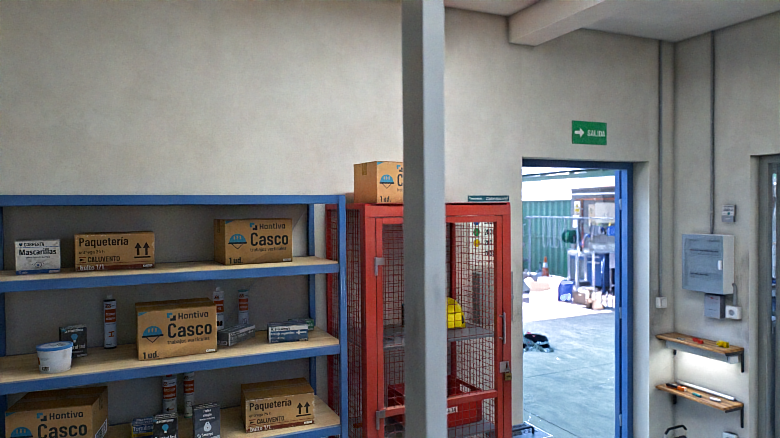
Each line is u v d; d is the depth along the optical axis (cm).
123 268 237.2
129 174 262.8
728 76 373.7
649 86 400.3
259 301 288.7
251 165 285.9
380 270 254.4
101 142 257.8
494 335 283.6
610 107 385.4
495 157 347.1
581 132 374.8
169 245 270.5
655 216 404.9
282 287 293.5
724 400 373.7
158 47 267.0
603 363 666.2
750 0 325.8
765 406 364.8
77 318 254.9
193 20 273.3
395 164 275.3
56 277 211.4
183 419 263.4
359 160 310.1
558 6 308.8
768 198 361.4
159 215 268.4
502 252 281.8
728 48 373.3
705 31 383.5
